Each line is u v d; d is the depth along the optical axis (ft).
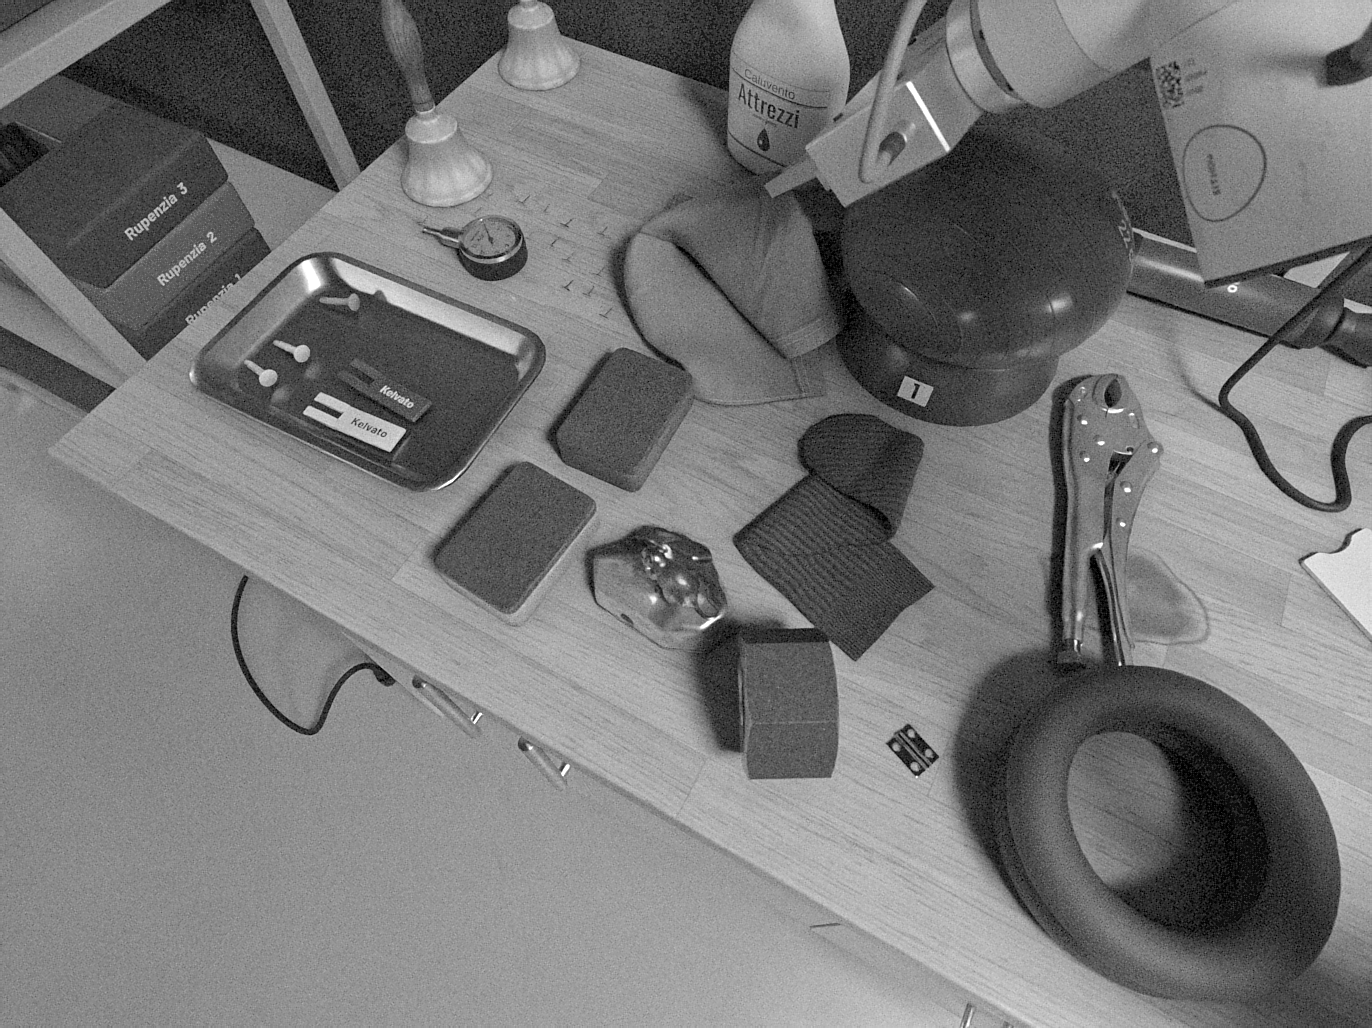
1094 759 1.559
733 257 1.952
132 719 4.534
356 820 4.274
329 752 4.448
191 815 4.283
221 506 1.828
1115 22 1.104
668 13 2.535
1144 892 1.444
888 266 1.665
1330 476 1.881
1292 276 2.175
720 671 1.642
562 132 2.489
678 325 2.019
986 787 1.532
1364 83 0.944
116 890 4.103
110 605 4.873
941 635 1.683
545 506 1.712
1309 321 1.977
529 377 1.925
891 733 1.582
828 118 2.140
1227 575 1.754
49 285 2.901
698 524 1.810
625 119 2.522
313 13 3.343
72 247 3.018
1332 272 2.170
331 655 4.724
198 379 1.917
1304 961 1.232
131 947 3.978
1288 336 2.025
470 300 2.142
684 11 2.502
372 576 1.744
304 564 1.757
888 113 1.287
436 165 2.254
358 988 3.896
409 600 1.716
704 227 1.923
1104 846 1.481
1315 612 1.712
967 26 1.258
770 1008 3.863
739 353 2.023
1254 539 1.798
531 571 1.637
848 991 3.899
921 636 1.681
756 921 4.047
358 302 2.100
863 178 1.218
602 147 2.455
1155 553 1.779
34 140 4.036
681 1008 3.862
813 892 1.441
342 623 1.692
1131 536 1.800
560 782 2.211
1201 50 1.014
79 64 4.671
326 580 1.738
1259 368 2.040
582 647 1.666
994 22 1.195
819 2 1.940
